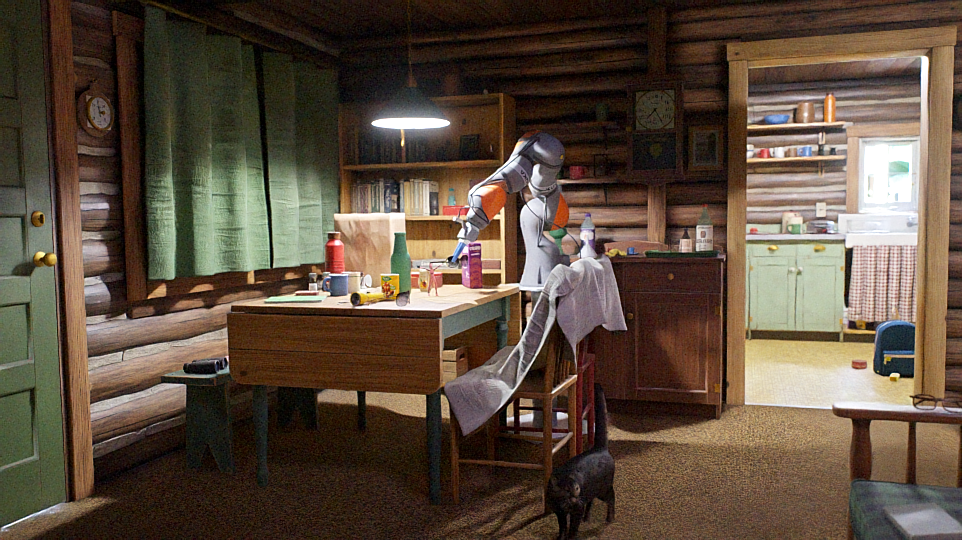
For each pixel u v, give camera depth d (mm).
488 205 3540
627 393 4352
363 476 3368
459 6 4453
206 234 3632
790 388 4964
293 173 4314
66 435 3086
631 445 3772
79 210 3116
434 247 5071
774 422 4156
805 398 4689
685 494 3098
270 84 4227
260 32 4336
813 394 4790
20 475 2891
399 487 3224
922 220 4302
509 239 4750
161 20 3334
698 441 3824
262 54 4114
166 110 3389
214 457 3445
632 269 4311
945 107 4129
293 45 4649
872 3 4249
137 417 3481
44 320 2984
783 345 6602
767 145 7315
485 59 4940
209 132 3644
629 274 4318
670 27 4566
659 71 4535
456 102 4796
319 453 3710
